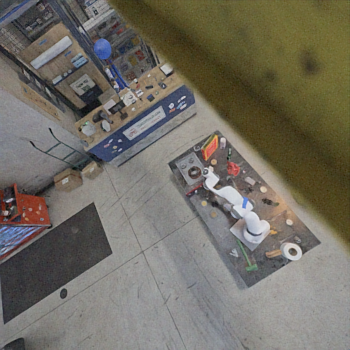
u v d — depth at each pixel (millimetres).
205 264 2581
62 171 3682
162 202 3071
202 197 2052
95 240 3168
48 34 2626
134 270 2821
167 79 2696
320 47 94
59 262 3215
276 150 144
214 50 181
